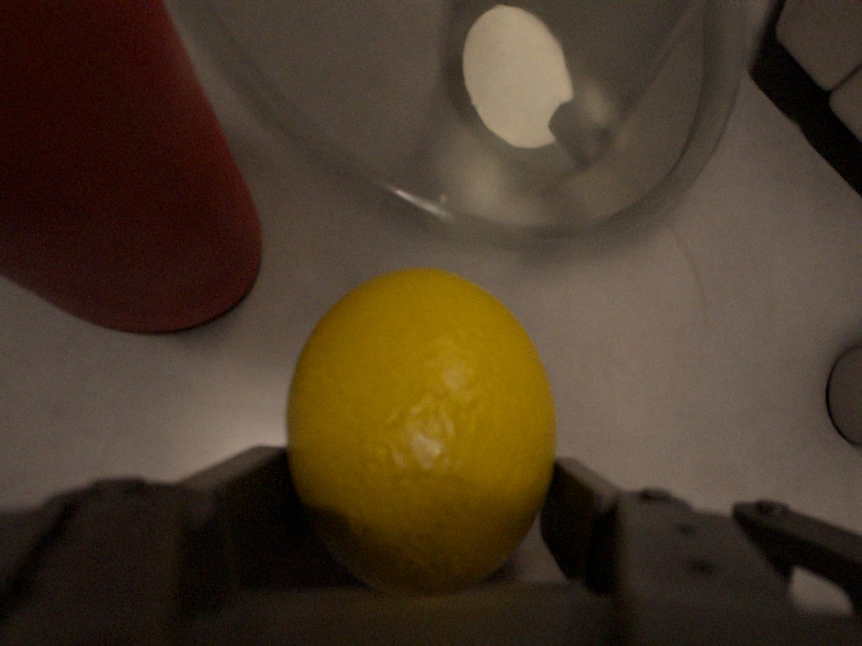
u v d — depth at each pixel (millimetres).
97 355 102
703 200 162
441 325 78
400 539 78
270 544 80
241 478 68
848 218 189
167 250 81
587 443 149
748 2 165
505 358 83
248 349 113
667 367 159
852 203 189
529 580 143
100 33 51
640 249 153
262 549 77
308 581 120
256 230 107
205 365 110
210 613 62
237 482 66
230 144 110
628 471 155
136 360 105
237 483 66
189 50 106
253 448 87
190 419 109
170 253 82
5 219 61
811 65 154
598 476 91
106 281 80
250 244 104
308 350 80
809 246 181
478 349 80
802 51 151
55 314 99
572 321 145
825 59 151
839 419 185
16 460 98
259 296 113
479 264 133
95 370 102
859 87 154
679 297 159
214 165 81
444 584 88
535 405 88
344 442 74
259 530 75
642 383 155
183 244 82
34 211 61
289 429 81
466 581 91
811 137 179
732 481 172
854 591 55
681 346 161
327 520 79
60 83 50
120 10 52
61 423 100
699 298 163
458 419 76
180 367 108
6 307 96
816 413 187
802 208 179
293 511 94
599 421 150
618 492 80
